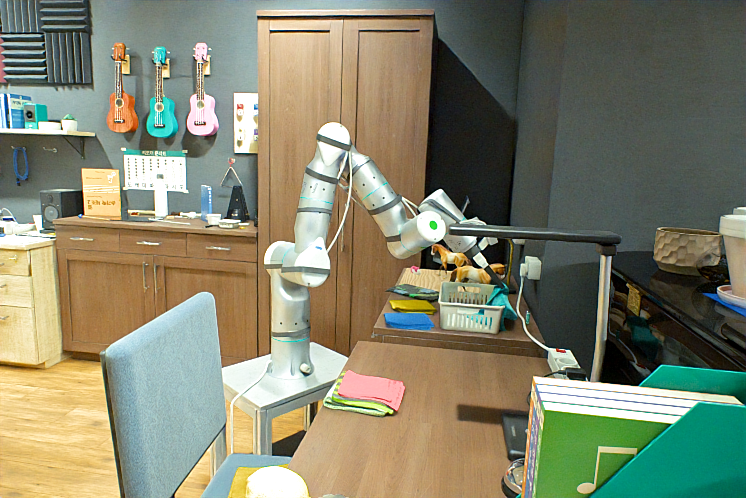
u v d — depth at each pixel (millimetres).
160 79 2985
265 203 2589
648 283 1088
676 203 1536
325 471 841
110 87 3133
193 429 1117
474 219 1587
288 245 1574
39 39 3124
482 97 2788
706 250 1158
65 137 3239
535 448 527
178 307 1113
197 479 1958
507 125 2791
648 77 1492
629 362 1129
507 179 2838
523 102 2454
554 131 1592
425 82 2364
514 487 784
